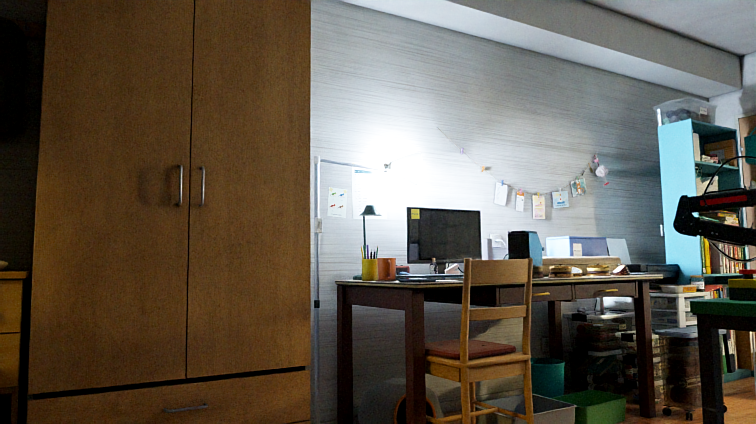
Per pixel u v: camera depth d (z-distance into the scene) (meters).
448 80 3.288
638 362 2.922
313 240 2.749
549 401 2.743
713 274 3.673
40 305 1.637
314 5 2.873
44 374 1.625
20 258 2.115
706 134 4.085
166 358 1.803
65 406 1.647
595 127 3.944
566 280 2.555
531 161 3.581
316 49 2.856
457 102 3.307
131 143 1.809
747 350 3.721
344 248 2.833
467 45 3.391
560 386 2.978
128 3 1.843
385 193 2.988
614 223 3.954
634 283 2.855
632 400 3.240
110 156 1.773
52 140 1.692
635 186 4.120
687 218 1.682
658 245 4.200
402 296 2.265
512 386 3.324
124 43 1.825
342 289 2.693
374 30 3.051
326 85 2.866
